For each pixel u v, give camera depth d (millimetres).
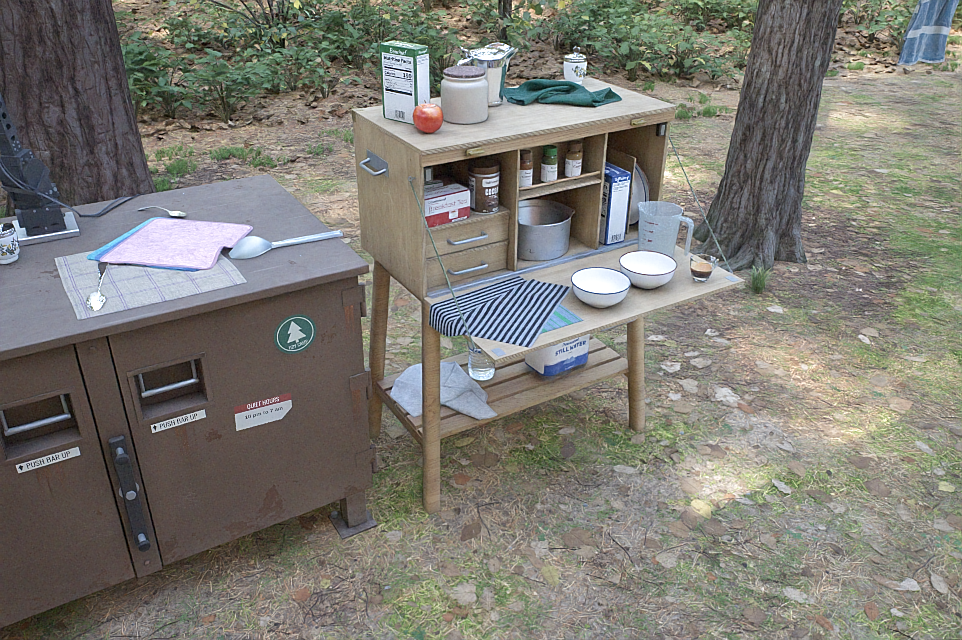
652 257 2244
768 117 3657
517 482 2560
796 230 3931
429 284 2160
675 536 2356
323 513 2431
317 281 1900
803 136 3711
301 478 2154
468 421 2447
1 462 1720
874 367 3155
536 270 2265
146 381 1873
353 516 2357
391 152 2070
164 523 1993
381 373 2627
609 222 2377
